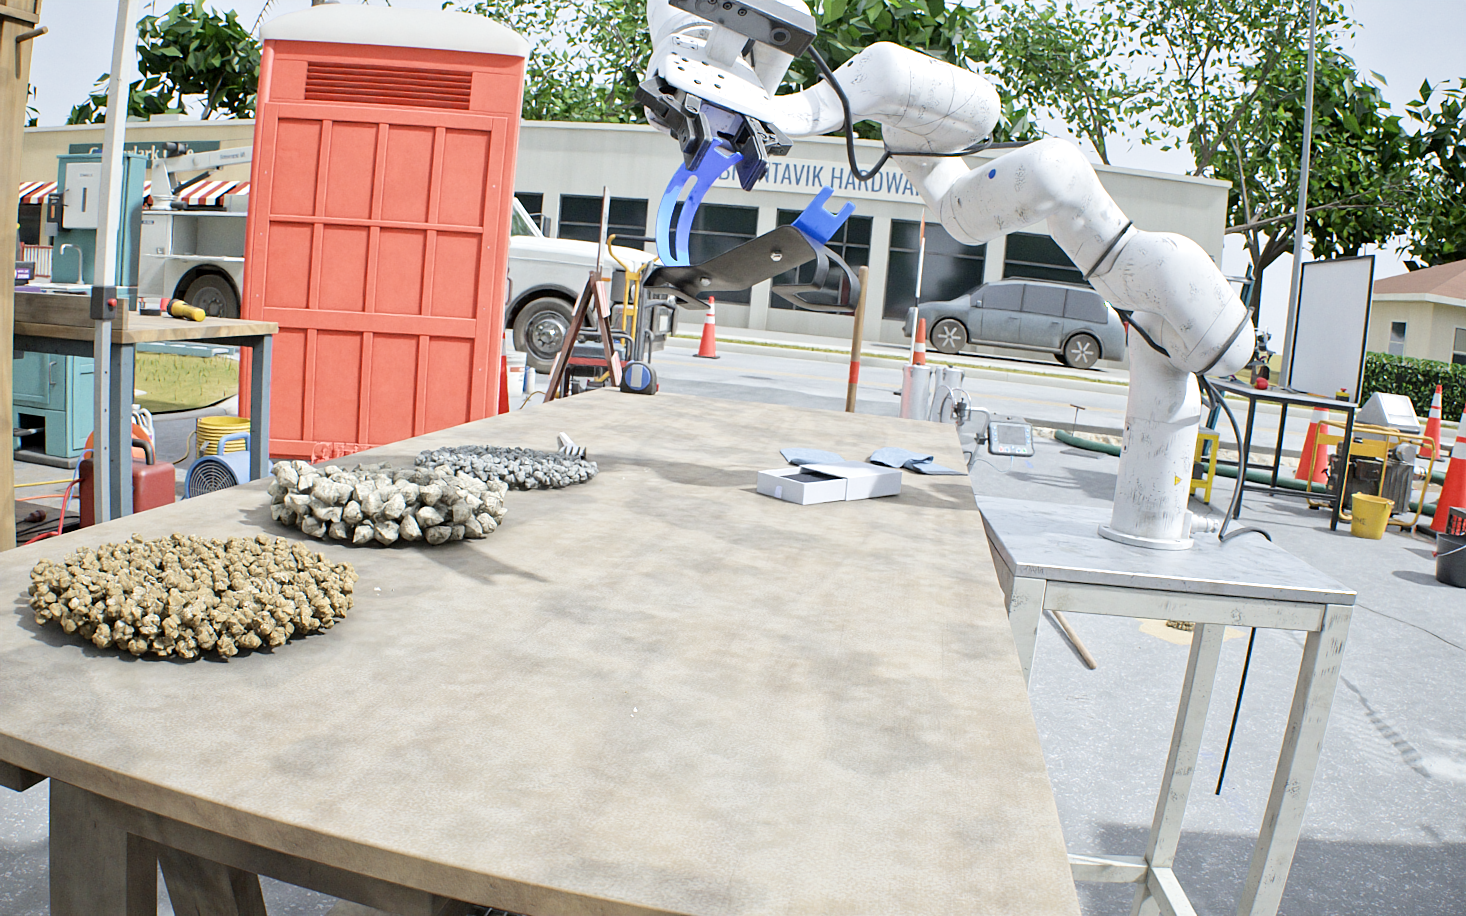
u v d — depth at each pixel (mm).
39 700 478
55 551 727
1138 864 1566
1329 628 1112
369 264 4648
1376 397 6816
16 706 466
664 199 811
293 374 4660
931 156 1157
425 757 490
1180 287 1135
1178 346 1208
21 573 665
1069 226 1177
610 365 5874
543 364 11091
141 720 479
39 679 503
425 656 623
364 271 4659
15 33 1784
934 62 1071
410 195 4648
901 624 781
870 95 1047
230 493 983
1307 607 1113
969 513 1239
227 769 446
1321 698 1124
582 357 6664
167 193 11680
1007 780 522
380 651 622
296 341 4639
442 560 836
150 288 11664
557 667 630
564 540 941
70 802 687
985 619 810
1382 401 6789
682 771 507
